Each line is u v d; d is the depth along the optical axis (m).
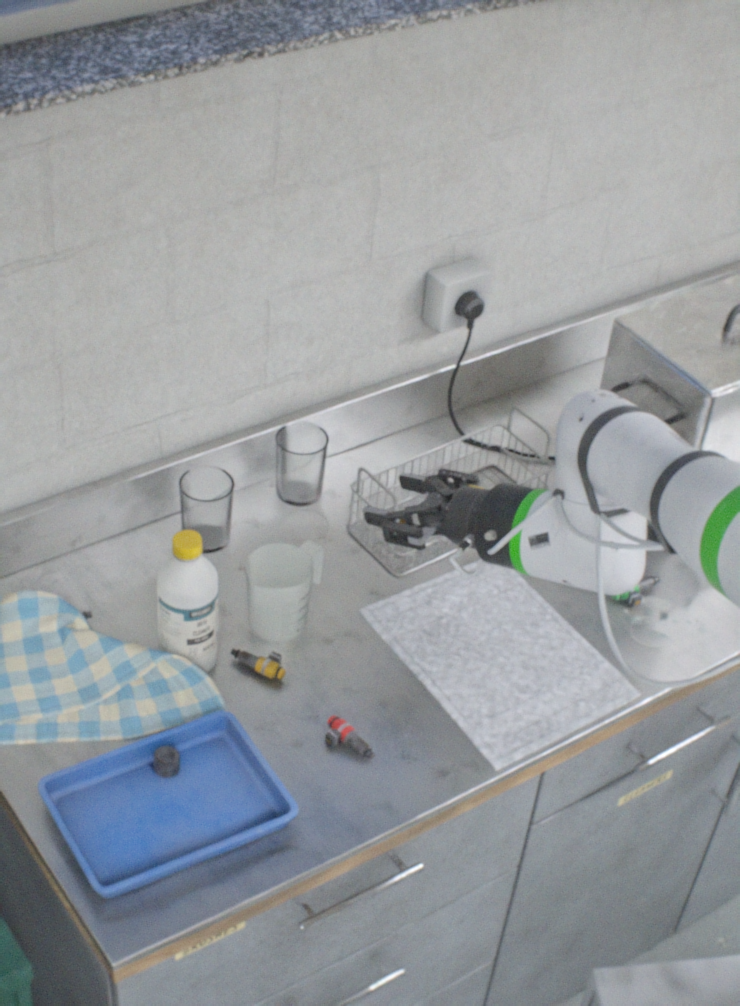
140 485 2.071
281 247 1.992
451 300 2.169
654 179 2.336
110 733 1.832
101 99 1.703
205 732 1.833
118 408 1.997
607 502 1.710
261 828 1.709
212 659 1.914
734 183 2.457
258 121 1.847
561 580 1.785
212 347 2.028
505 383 2.389
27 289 1.802
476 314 2.178
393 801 1.788
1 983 1.575
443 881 1.958
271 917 1.763
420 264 2.157
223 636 1.971
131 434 2.037
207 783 1.785
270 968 1.838
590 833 2.131
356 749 1.828
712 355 2.029
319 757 1.831
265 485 2.200
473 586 2.064
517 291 2.310
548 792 1.975
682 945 2.698
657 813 2.228
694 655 1.998
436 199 2.098
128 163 1.777
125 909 1.649
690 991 1.603
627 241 2.389
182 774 1.792
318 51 1.834
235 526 2.131
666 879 2.417
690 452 1.528
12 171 1.693
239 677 1.920
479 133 2.069
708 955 2.683
